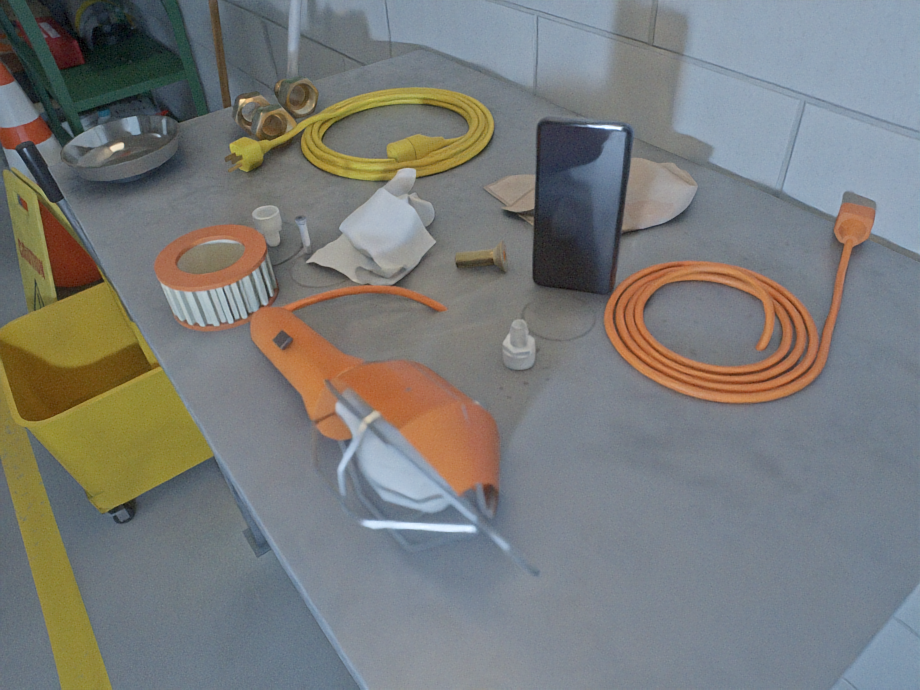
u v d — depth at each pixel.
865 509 0.429
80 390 1.622
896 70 0.588
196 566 1.429
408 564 0.417
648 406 0.506
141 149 0.868
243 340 0.587
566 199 0.556
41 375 1.537
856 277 0.613
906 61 0.579
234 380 0.549
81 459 1.326
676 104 0.800
